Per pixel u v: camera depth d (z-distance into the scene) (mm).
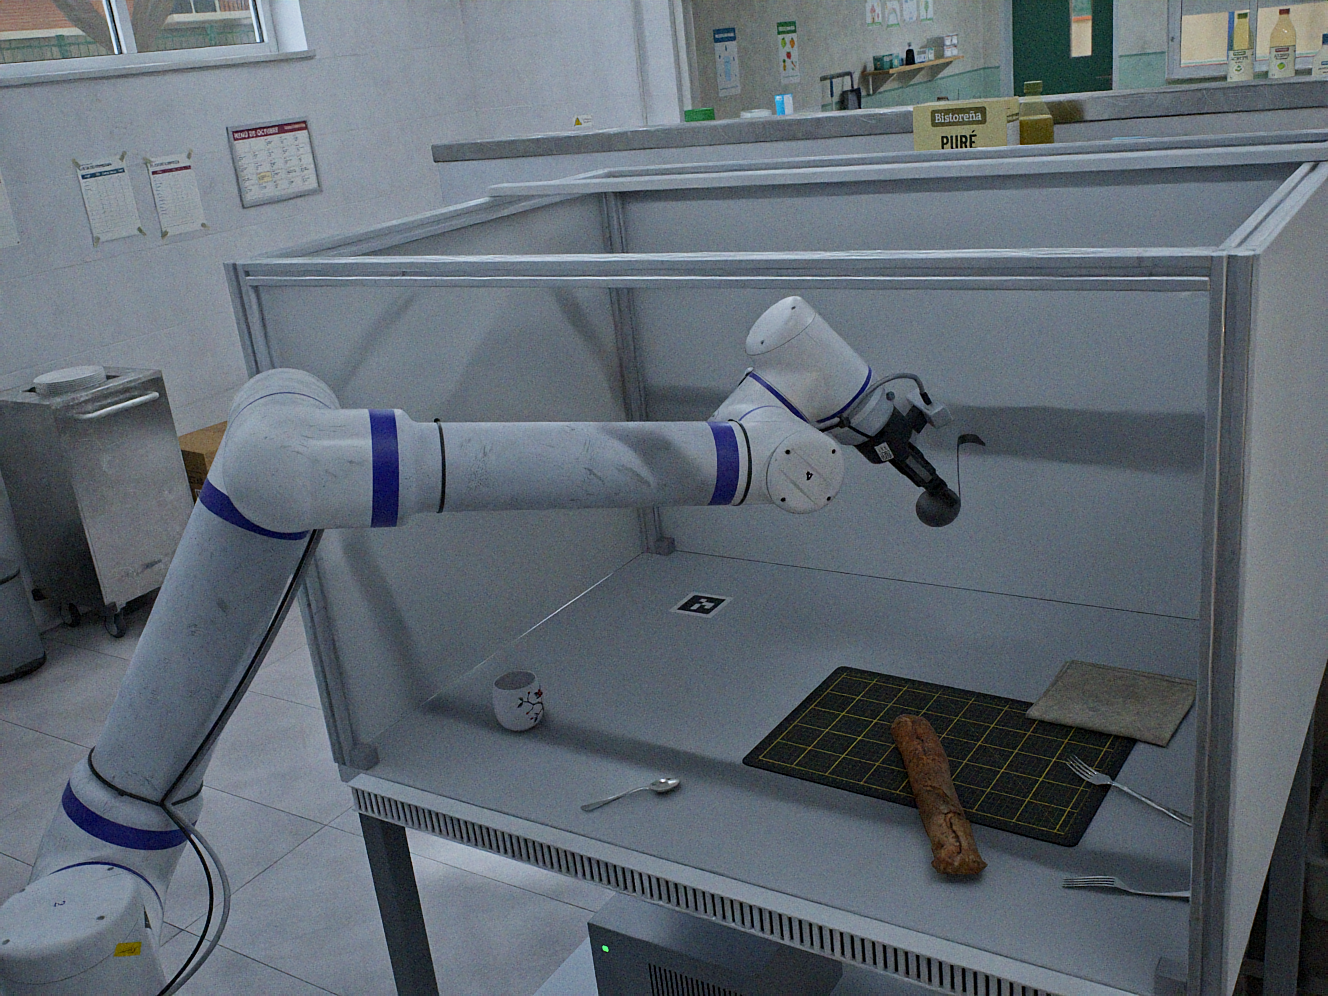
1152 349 1872
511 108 6389
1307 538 1444
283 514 1316
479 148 3359
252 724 3884
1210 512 1063
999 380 2012
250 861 3197
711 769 1723
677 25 5793
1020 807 1561
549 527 2225
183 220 5122
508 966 2722
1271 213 1164
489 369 2053
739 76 8673
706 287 1248
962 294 1997
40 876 1494
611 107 6080
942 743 1716
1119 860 1450
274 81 5440
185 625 1467
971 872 1431
